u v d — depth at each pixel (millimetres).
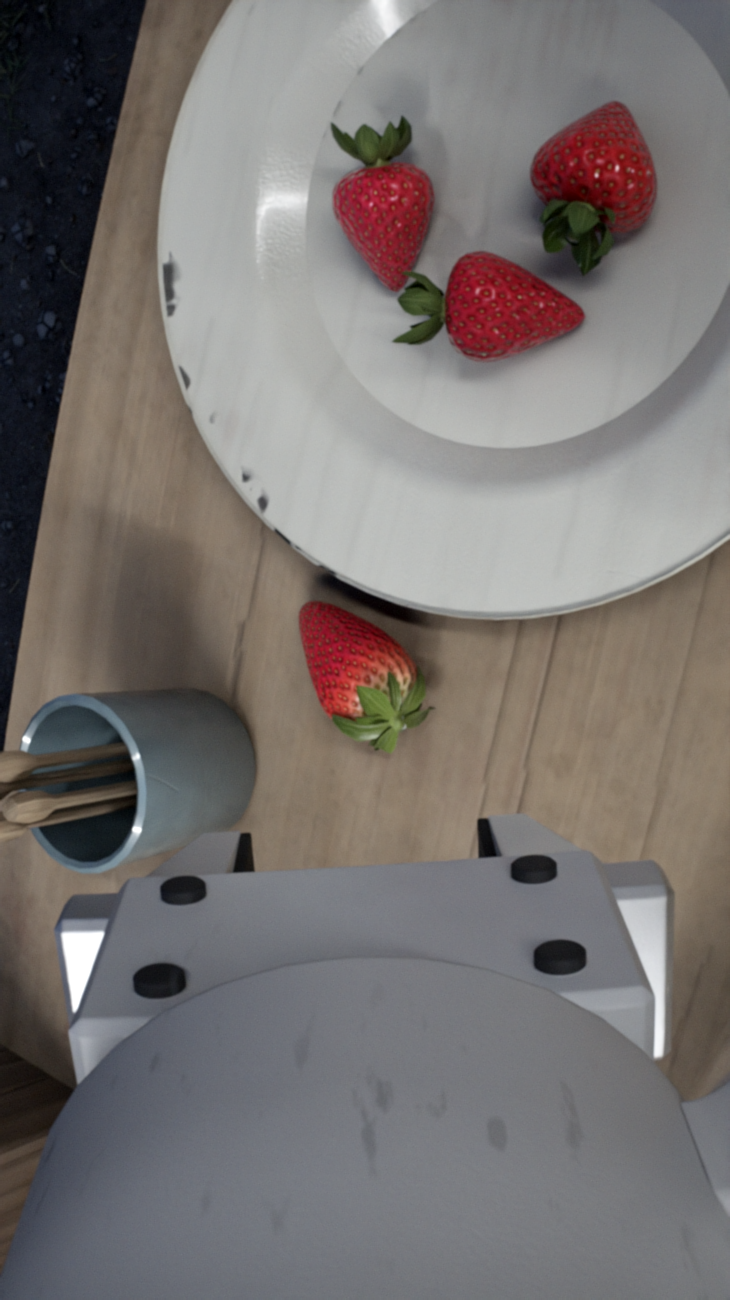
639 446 333
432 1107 112
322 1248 97
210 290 395
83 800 370
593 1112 118
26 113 1694
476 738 377
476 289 336
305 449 381
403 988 132
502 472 357
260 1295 93
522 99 354
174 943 174
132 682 438
